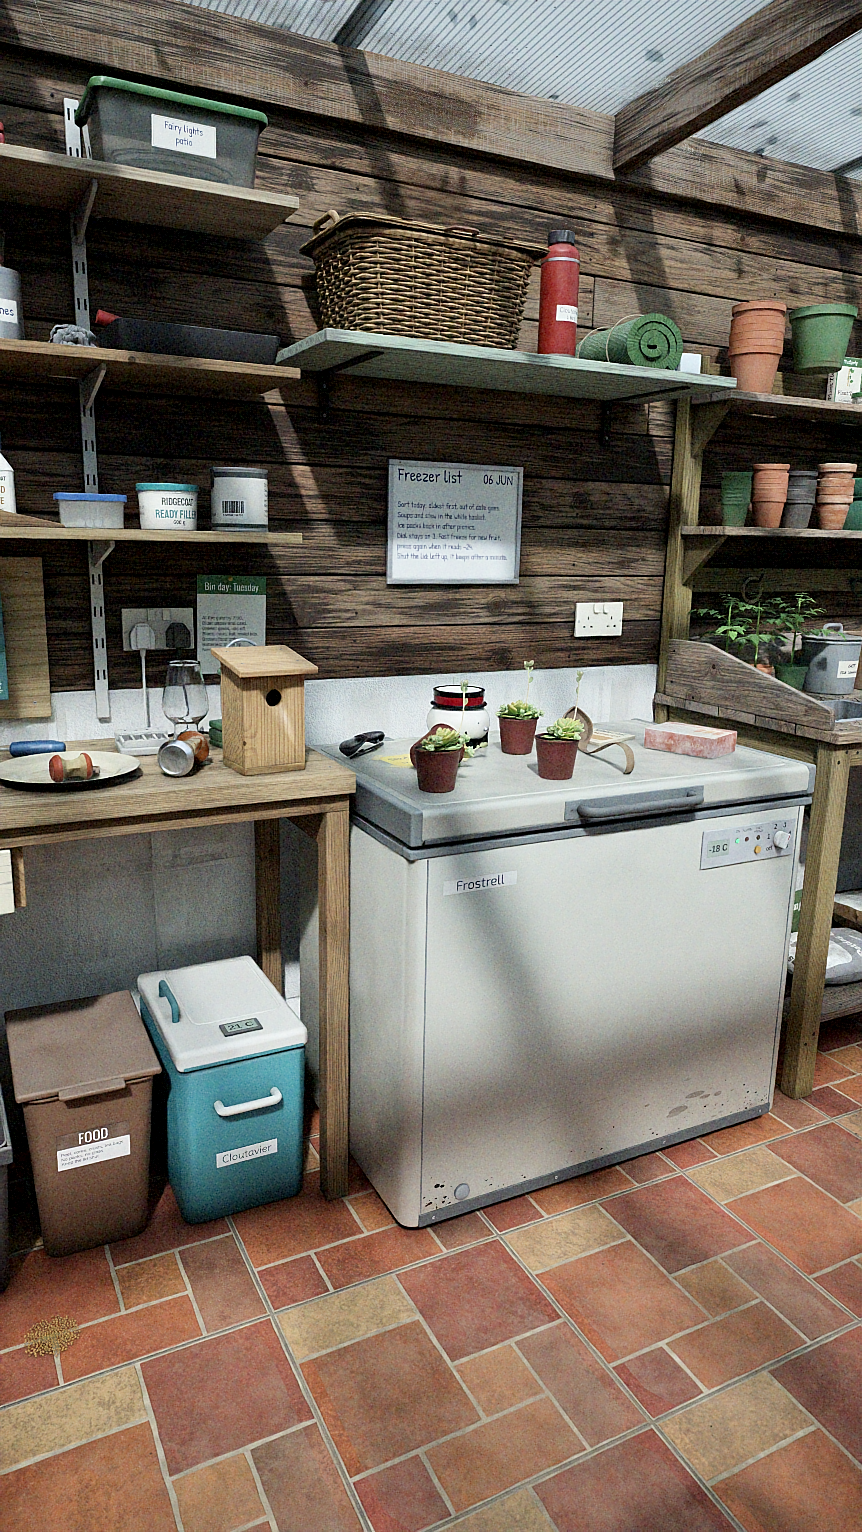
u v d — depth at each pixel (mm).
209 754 1886
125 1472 1378
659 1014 2005
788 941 2142
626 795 1840
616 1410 1493
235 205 1754
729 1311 1693
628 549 2550
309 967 2181
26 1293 1699
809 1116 2277
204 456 2018
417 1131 1785
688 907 1981
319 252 1912
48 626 1948
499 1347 1607
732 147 2411
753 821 2016
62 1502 1334
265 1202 1933
